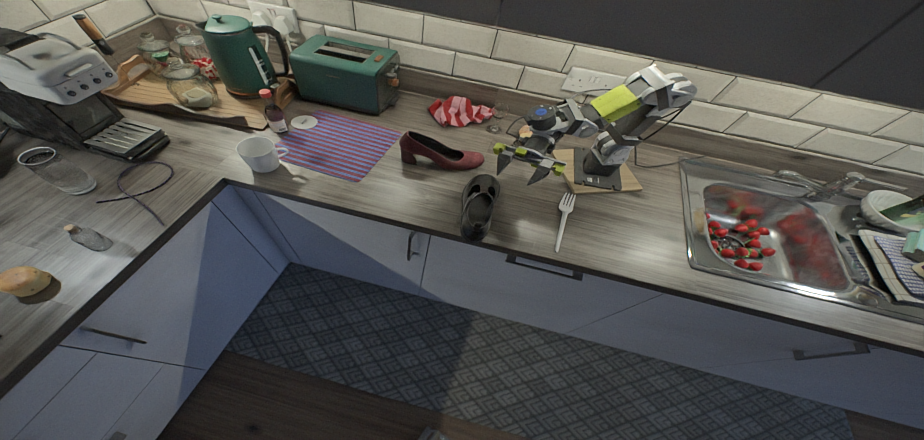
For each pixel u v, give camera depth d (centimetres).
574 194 101.9
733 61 58.1
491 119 121.1
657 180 109.0
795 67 56.6
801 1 49.2
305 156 102.5
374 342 153.7
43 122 86.6
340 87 109.4
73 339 74.9
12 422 69.4
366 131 111.5
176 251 92.8
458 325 161.4
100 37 96.1
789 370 118.8
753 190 110.7
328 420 134.8
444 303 167.1
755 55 56.5
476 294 132.9
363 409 138.1
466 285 127.0
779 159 112.0
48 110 83.1
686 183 108.6
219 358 145.0
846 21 49.8
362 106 114.2
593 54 99.0
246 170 97.5
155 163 96.3
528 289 115.1
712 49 57.3
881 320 85.0
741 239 116.6
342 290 167.1
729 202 116.9
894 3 46.9
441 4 62.1
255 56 104.5
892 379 103.8
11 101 81.4
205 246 102.6
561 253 89.2
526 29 62.2
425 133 113.6
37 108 81.1
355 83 106.4
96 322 78.5
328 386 142.0
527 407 142.8
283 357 146.5
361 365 147.3
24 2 93.7
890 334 82.9
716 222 116.3
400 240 107.0
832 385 120.8
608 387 150.3
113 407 92.8
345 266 144.2
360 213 92.9
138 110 108.9
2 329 67.5
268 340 150.3
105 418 91.7
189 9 120.8
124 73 111.1
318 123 111.9
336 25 112.0
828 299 86.8
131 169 94.3
